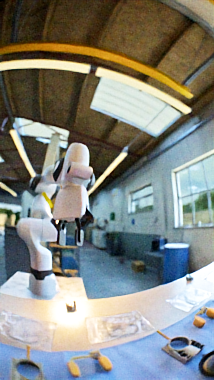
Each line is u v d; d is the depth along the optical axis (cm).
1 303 17.2
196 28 56.5
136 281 226.3
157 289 37.0
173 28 73.5
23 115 306.3
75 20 76.3
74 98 251.1
